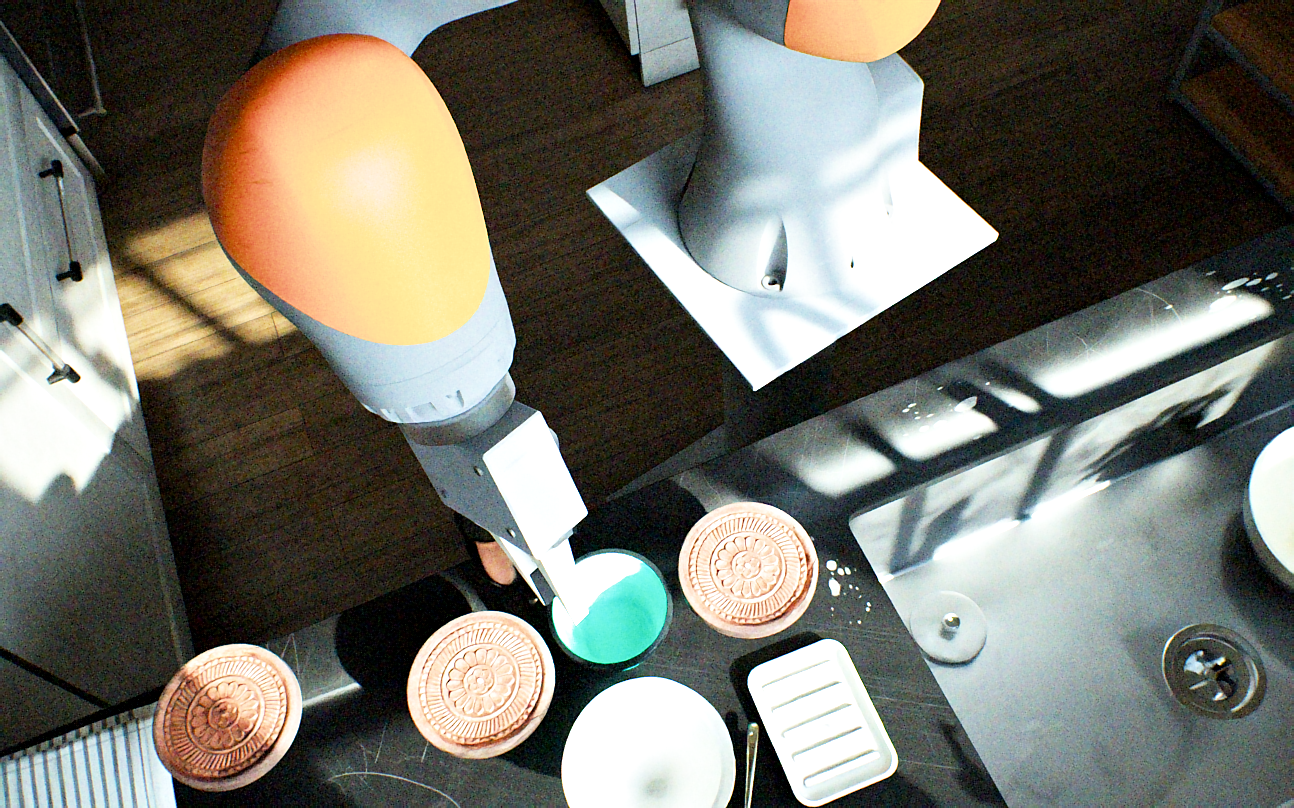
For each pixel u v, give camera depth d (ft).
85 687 4.682
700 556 3.082
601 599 3.309
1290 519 4.190
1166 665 4.000
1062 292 7.375
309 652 3.336
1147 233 7.563
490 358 1.978
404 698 3.249
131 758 3.187
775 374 3.759
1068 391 3.605
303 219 1.651
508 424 2.073
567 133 8.352
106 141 8.616
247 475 7.090
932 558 4.221
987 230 3.982
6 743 3.892
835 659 3.202
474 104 8.556
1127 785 3.798
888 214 4.000
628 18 7.931
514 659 2.974
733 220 3.734
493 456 2.030
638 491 3.526
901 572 4.203
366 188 1.666
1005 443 3.528
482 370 1.971
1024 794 3.799
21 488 4.892
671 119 8.354
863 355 7.236
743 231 3.739
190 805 3.137
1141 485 4.320
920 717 3.129
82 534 5.359
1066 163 7.903
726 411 5.278
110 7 9.394
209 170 1.711
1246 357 3.817
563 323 7.512
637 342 7.399
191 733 2.930
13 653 4.196
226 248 1.794
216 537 6.890
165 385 7.466
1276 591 4.095
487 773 3.130
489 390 2.019
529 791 3.098
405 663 3.300
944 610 4.102
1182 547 4.197
